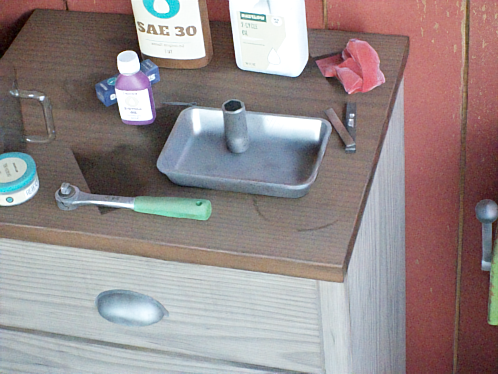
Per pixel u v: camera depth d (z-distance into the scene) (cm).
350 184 147.5
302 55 163.0
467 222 190.5
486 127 176.7
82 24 180.1
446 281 200.7
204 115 156.2
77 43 176.4
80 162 155.9
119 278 153.0
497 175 182.3
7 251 155.7
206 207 144.4
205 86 165.3
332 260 138.2
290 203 146.1
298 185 143.1
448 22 166.3
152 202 146.3
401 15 167.7
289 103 160.6
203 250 142.0
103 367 167.2
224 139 156.2
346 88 159.8
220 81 165.8
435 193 188.2
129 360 164.4
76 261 153.1
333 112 156.8
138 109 158.5
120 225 146.3
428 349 213.5
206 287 149.5
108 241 145.7
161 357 161.9
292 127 153.3
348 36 170.7
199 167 152.6
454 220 191.0
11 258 156.5
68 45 176.3
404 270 200.1
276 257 139.6
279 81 164.4
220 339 155.7
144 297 153.9
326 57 167.4
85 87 168.1
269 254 140.0
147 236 144.4
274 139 154.7
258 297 148.1
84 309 159.5
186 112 155.9
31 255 154.9
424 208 191.0
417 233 195.1
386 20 169.0
